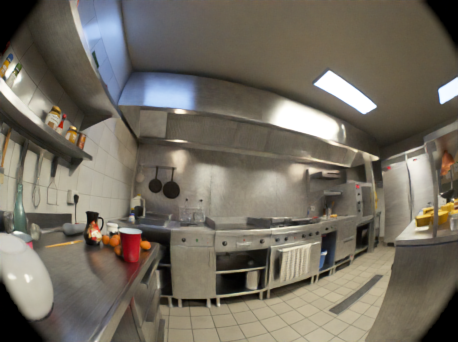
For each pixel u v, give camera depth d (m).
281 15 0.795
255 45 1.137
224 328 0.886
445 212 0.258
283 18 0.820
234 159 2.433
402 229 1.719
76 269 0.229
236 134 2.216
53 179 0.473
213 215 2.154
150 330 0.358
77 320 0.073
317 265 1.627
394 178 2.141
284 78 1.523
